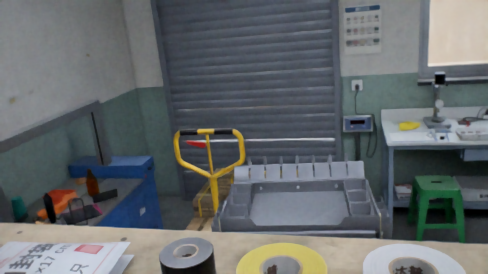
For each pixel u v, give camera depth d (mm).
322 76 3572
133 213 2791
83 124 3272
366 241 554
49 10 2921
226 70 3770
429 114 3477
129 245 605
